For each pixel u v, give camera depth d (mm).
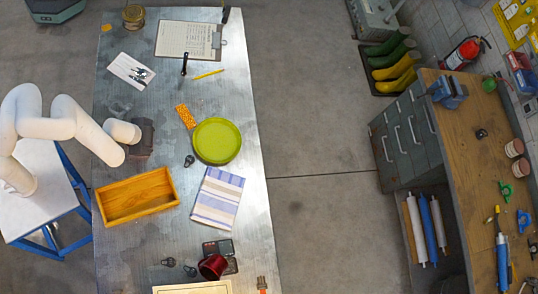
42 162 1364
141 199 1424
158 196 1447
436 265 2381
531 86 1961
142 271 1338
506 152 2063
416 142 2241
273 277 1462
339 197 2639
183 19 1783
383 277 2508
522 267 1807
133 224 1392
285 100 2804
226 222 1475
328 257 2463
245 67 1772
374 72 3066
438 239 2463
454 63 2509
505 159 2046
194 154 1559
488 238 1805
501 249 1746
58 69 2419
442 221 2496
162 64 1666
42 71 2379
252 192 1566
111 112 1510
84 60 2498
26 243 1386
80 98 2395
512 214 1914
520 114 2095
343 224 2575
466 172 1914
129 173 1458
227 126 1633
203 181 1506
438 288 2255
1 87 2246
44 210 1303
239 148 1594
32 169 1342
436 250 2395
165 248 1394
